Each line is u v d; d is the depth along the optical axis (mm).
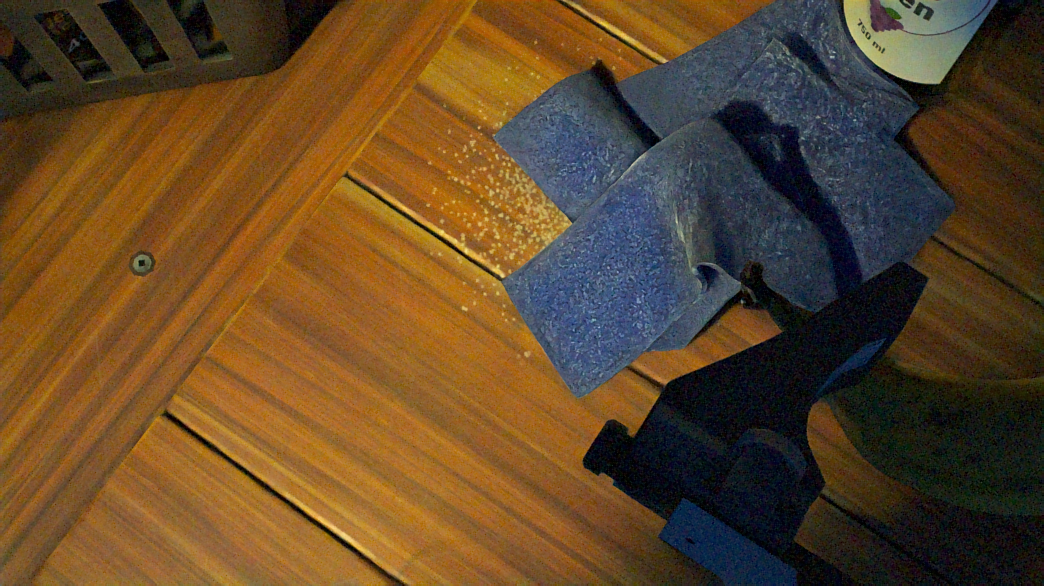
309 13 660
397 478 601
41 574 591
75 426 608
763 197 594
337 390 611
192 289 624
